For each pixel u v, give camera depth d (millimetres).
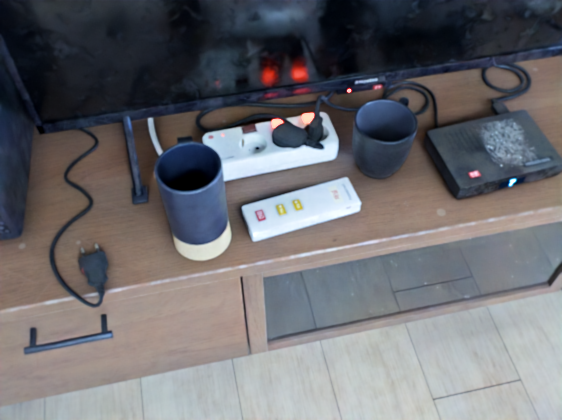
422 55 909
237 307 925
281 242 833
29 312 784
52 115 846
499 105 959
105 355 957
